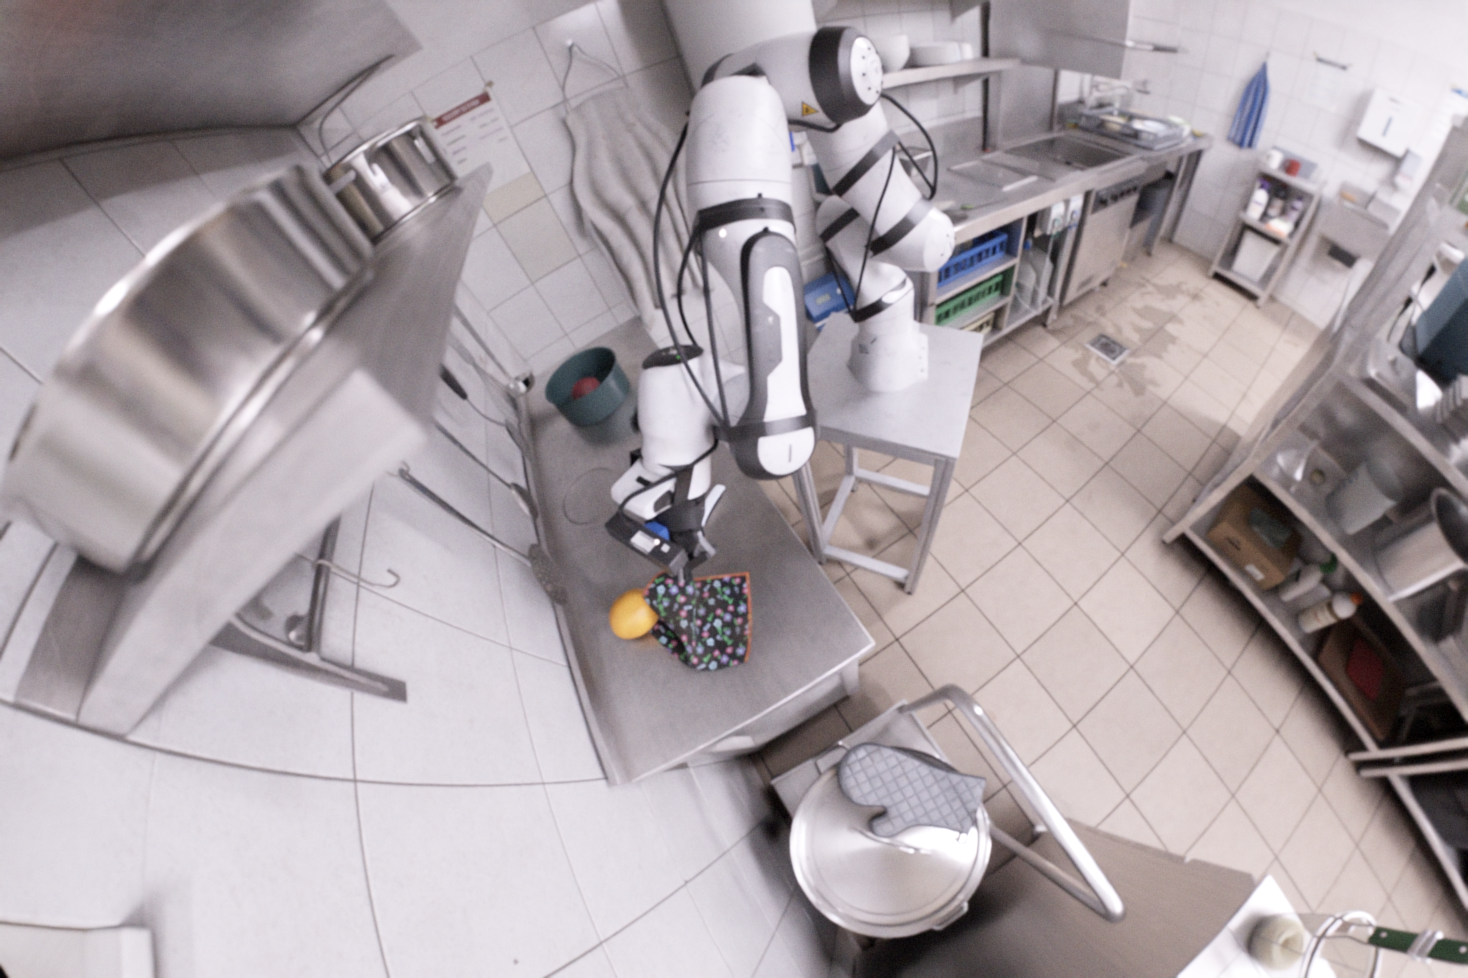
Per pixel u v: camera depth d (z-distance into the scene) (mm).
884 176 481
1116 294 1964
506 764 379
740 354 2004
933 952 581
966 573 1405
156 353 65
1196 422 1397
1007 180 1324
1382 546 451
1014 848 608
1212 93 1232
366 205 382
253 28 149
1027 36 1051
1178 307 1782
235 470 83
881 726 1077
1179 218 1946
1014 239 1387
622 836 462
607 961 276
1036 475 1526
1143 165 1314
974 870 560
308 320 118
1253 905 188
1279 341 1431
